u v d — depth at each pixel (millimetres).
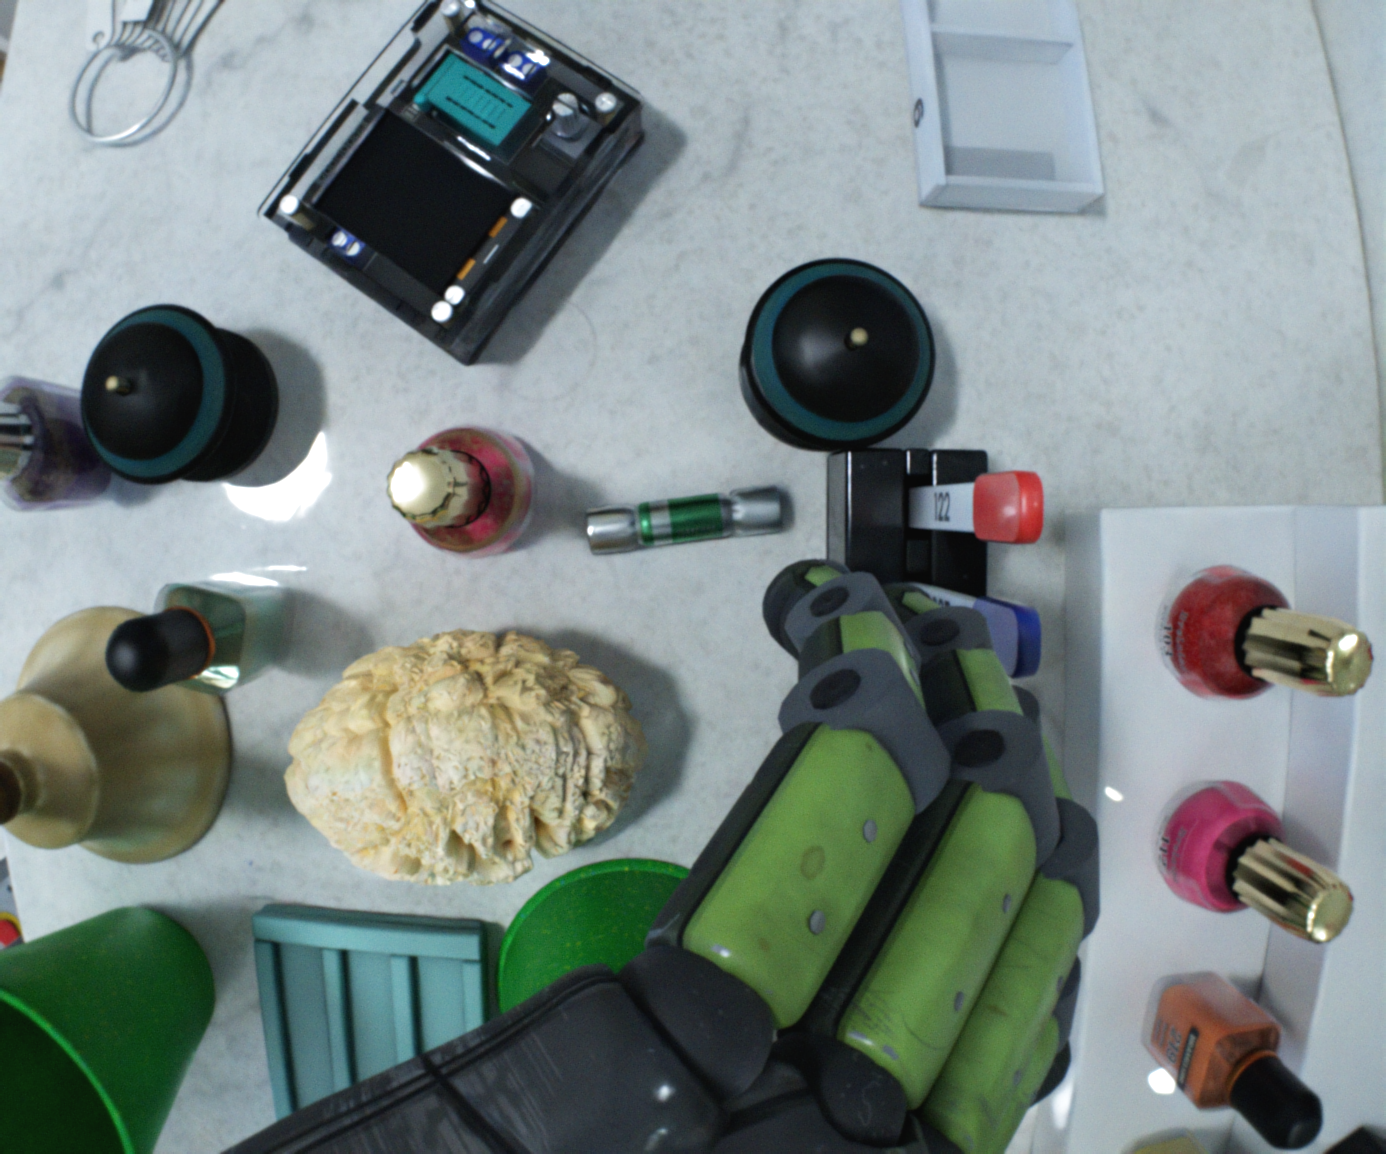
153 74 281
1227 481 299
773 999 84
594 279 290
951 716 127
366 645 294
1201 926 276
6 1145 216
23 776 226
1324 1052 245
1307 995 250
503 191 261
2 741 233
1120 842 274
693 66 287
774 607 136
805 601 128
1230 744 273
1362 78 276
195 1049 268
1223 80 292
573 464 293
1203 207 294
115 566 290
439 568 294
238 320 288
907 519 271
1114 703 271
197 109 283
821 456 295
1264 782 274
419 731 229
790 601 132
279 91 283
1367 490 301
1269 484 300
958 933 100
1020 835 111
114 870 296
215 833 296
